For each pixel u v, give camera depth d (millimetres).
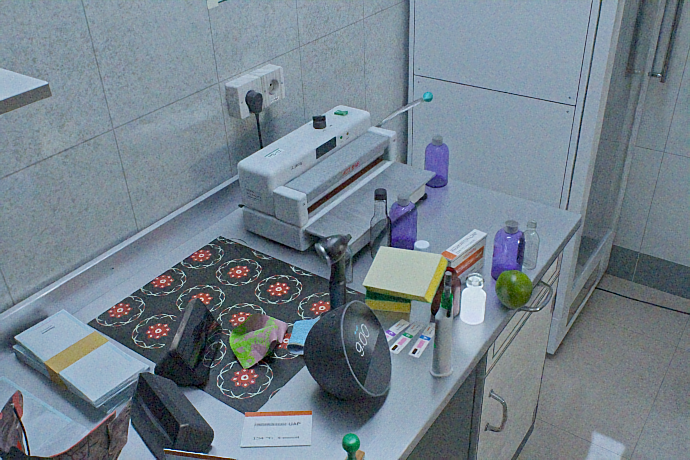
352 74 1977
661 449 2071
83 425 1104
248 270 1454
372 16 1976
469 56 2032
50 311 1303
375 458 1026
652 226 2618
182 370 1146
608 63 1819
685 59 2272
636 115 2363
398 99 2246
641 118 2450
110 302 1379
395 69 2173
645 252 2686
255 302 1359
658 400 2237
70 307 1340
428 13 2045
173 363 1138
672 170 2472
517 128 2049
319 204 1523
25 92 909
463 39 2017
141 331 1297
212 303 1361
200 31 1448
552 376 2348
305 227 1464
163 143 1453
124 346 1263
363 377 1064
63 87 1219
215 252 1517
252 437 1066
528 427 1954
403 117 2311
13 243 1226
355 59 1967
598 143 1994
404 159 2408
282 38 1674
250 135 1681
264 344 1201
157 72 1384
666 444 2086
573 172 2028
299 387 1157
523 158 2085
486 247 1494
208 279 1431
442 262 1239
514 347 1542
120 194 1397
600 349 2452
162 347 1256
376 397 1131
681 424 2149
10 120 1154
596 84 1848
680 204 2513
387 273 1286
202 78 1492
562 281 2217
